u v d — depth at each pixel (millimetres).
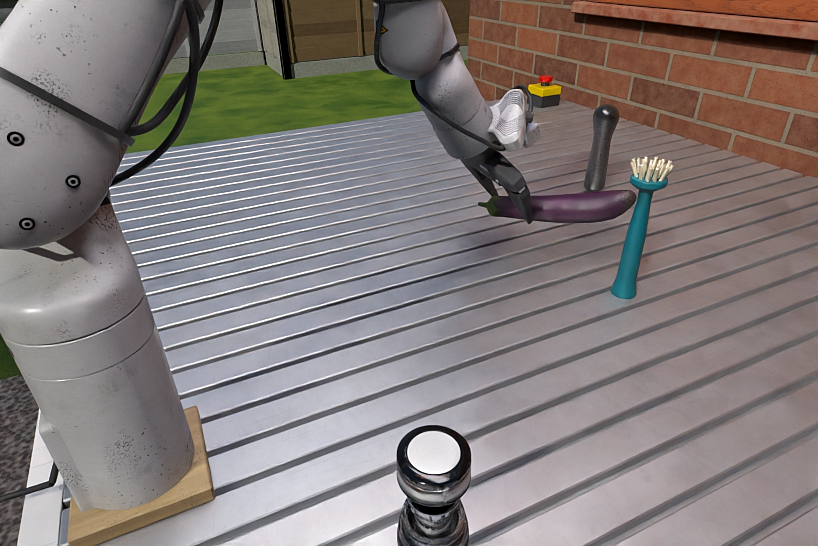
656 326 670
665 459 493
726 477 490
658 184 627
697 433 531
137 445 418
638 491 465
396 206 989
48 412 389
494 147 644
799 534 430
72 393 376
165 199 1039
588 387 581
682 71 1367
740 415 553
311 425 537
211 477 481
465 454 309
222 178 1139
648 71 1458
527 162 1179
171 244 878
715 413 540
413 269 793
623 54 1520
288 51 5832
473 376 593
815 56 1095
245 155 1255
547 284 757
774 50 1161
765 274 762
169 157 1252
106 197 354
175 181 1120
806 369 593
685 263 799
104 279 366
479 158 699
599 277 764
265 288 757
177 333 672
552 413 544
